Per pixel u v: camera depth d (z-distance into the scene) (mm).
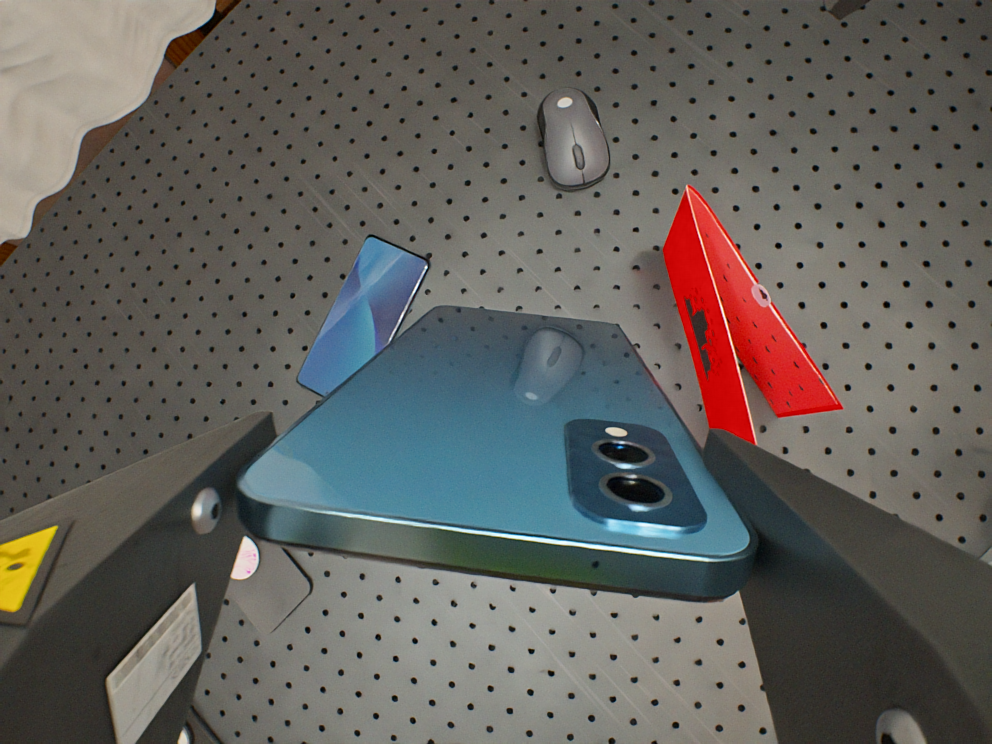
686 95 513
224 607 532
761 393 475
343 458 88
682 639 463
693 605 465
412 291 526
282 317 555
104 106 594
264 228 569
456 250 533
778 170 492
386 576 510
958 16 480
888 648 51
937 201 467
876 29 491
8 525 56
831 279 475
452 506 77
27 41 491
